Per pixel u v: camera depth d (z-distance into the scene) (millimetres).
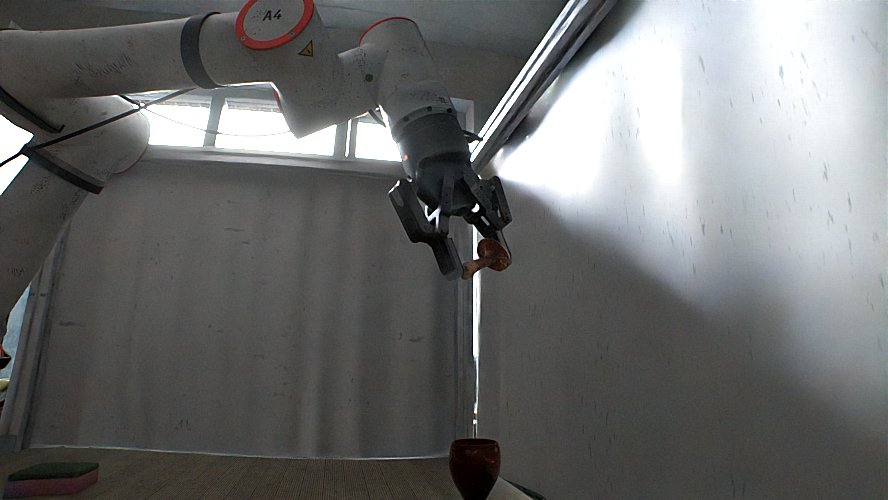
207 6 1806
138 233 983
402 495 716
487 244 467
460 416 1026
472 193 478
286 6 382
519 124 907
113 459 769
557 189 738
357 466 914
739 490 334
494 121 909
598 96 605
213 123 1893
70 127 510
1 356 575
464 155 480
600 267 581
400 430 1040
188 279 993
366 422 1019
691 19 423
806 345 300
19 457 743
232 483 708
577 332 627
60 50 407
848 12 266
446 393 1096
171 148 988
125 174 994
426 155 458
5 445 753
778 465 311
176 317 961
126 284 953
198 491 641
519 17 1971
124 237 968
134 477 672
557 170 739
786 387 315
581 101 648
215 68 408
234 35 390
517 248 874
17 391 800
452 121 476
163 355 932
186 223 1012
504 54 2251
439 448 1061
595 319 583
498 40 2141
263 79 425
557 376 697
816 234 295
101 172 583
